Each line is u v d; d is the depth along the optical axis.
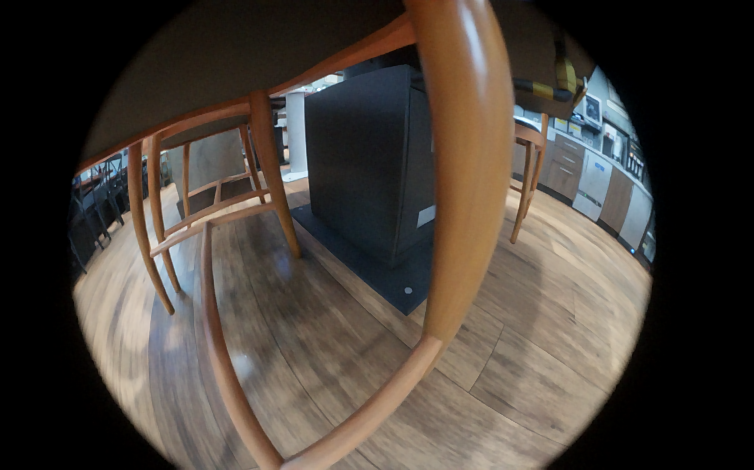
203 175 0.719
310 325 0.308
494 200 0.055
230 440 0.093
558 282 0.342
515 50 0.082
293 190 0.951
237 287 0.368
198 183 0.715
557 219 0.798
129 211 1.209
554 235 0.598
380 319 0.323
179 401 0.105
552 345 0.195
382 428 0.155
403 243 0.411
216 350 0.092
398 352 0.265
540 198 1.219
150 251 0.192
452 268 0.080
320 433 0.145
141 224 0.161
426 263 0.449
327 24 0.061
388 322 0.317
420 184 0.355
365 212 0.425
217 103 0.182
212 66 0.069
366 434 0.062
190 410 0.103
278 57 0.102
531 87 0.085
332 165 0.460
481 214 0.059
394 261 0.424
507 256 0.472
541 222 0.720
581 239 0.573
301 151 1.209
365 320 0.322
